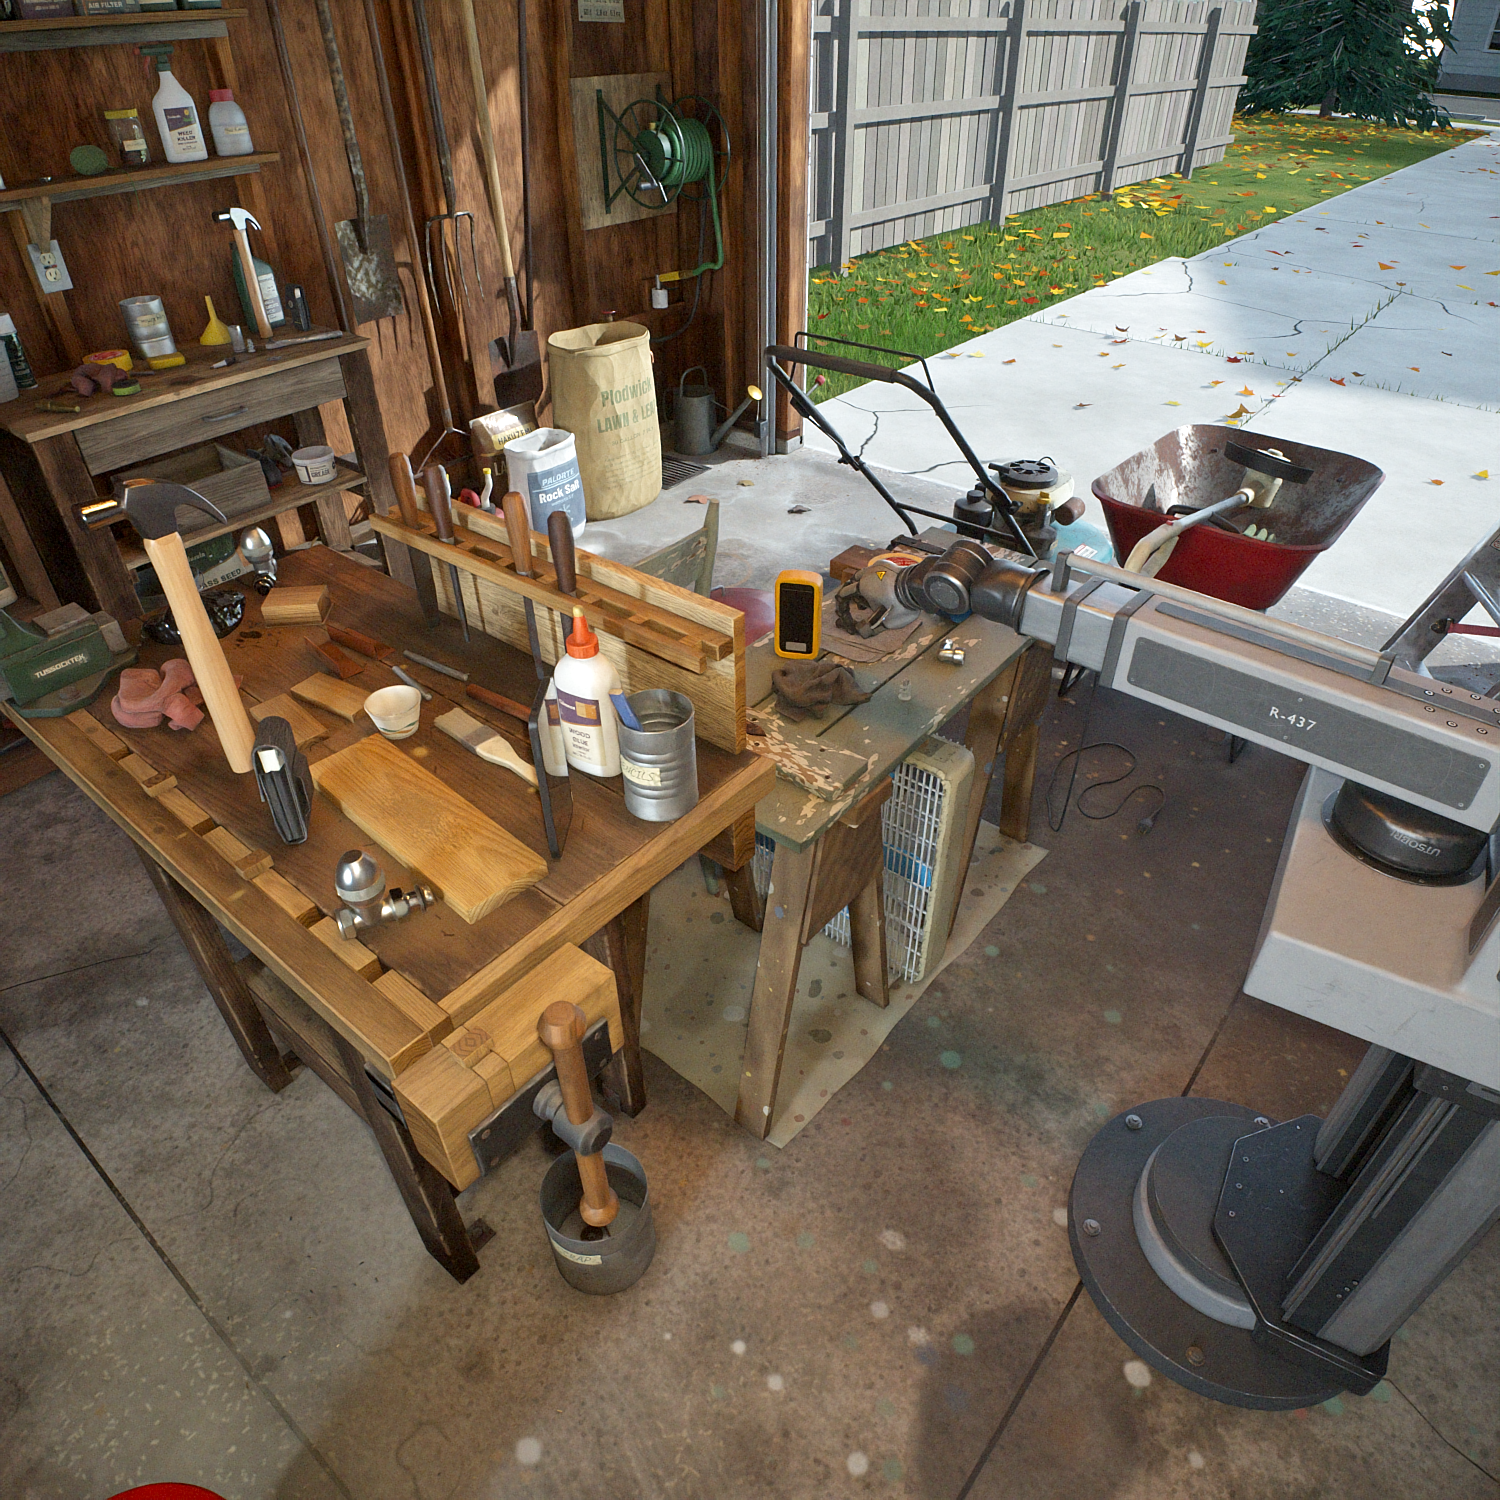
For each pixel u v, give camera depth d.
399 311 3.092
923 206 7.659
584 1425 1.324
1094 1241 1.475
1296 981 0.929
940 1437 1.309
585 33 3.371
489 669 1.238
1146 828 2.266
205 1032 1.846
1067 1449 1.293
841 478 3.954
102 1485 1.253
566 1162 1.488
